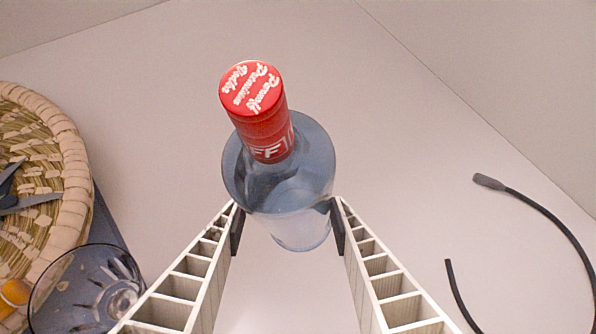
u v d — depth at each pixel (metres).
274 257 0.445
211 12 0.648
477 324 0.426
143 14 0.631
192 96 0.554
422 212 0.491
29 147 0.478
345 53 0.626
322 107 0.564
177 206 0.466
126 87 0.552
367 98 0.581
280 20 0.652
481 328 0.425
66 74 0.554
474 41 0.524
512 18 0.462
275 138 0.086
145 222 0.453
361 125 0.553
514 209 0.505
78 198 0.374
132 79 0.560
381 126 0.556
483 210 0.500
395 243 0.466
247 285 0.426
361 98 0.579
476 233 0.482
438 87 0.605
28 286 0.321
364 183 0.505
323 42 0.634
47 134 0.472
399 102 0.582
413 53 0.635
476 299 0.440
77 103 0.530
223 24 0.635
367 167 0.518
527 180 0.530
